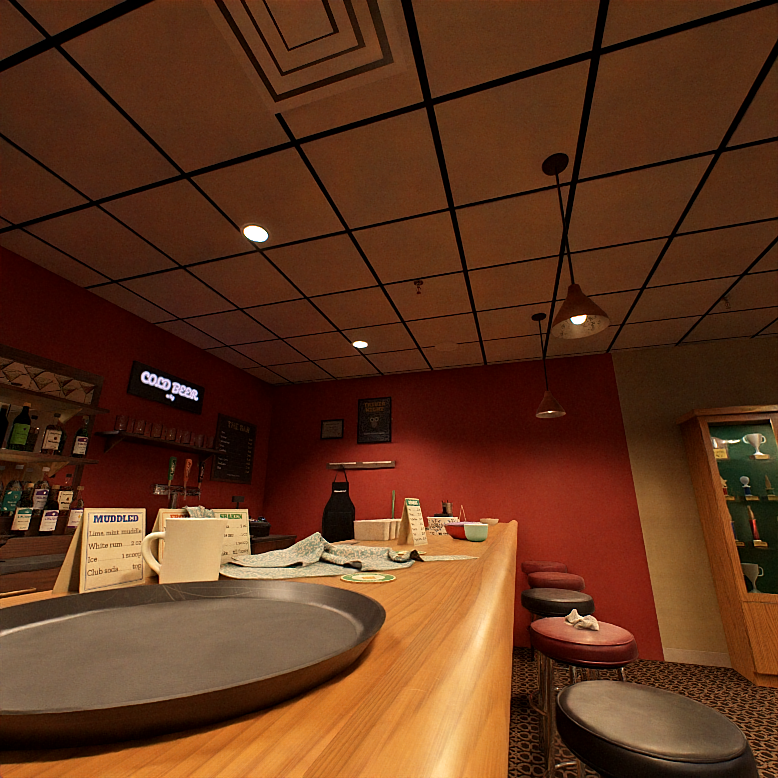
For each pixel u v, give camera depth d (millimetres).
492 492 4034
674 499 3553
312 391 5025
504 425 4186
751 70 1465
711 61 1436
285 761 179
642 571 3476
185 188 2017
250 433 4634
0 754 182
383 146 1779
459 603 367
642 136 1725
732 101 1576
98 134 1729
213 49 1407
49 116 1651
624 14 1302
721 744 742
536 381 4215
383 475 4432
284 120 1668
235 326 3533
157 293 3000
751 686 2795
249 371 4679
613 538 3609
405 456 4417
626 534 3588
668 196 2052
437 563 854
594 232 2319
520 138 1737
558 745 2077
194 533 535
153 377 3416
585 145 1768
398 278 2790
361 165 1877
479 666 233
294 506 4653
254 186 2003
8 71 1482
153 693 234
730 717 2371
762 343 3687
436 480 4239
